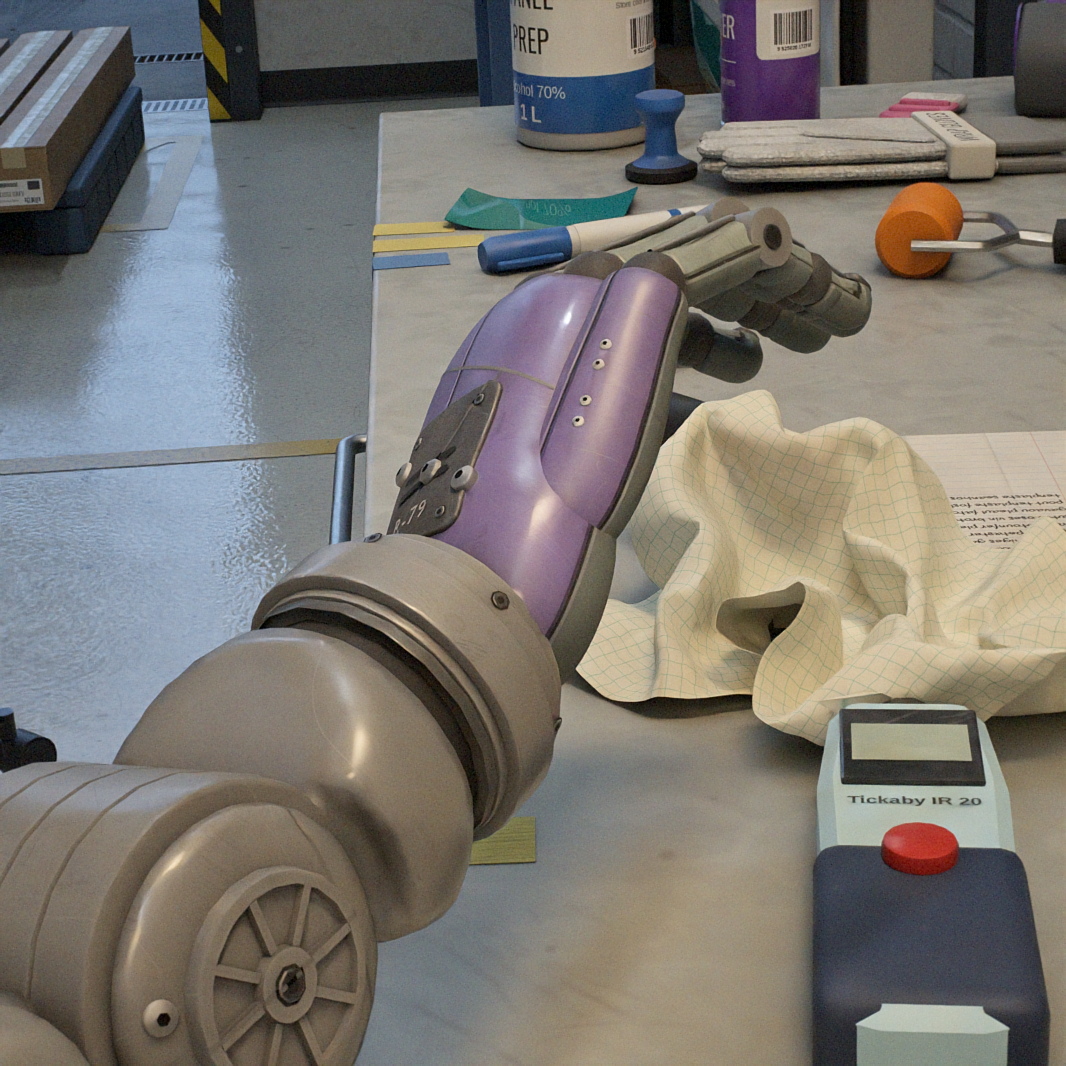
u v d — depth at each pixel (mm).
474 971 537
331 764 387
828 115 1461
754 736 644
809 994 521
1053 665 608
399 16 6256
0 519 3357
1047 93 1408
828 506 723
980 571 741
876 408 909
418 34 6277
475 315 1064
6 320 4383
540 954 543
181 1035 352
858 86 1548
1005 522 786
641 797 614
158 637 2923
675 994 524
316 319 4286
